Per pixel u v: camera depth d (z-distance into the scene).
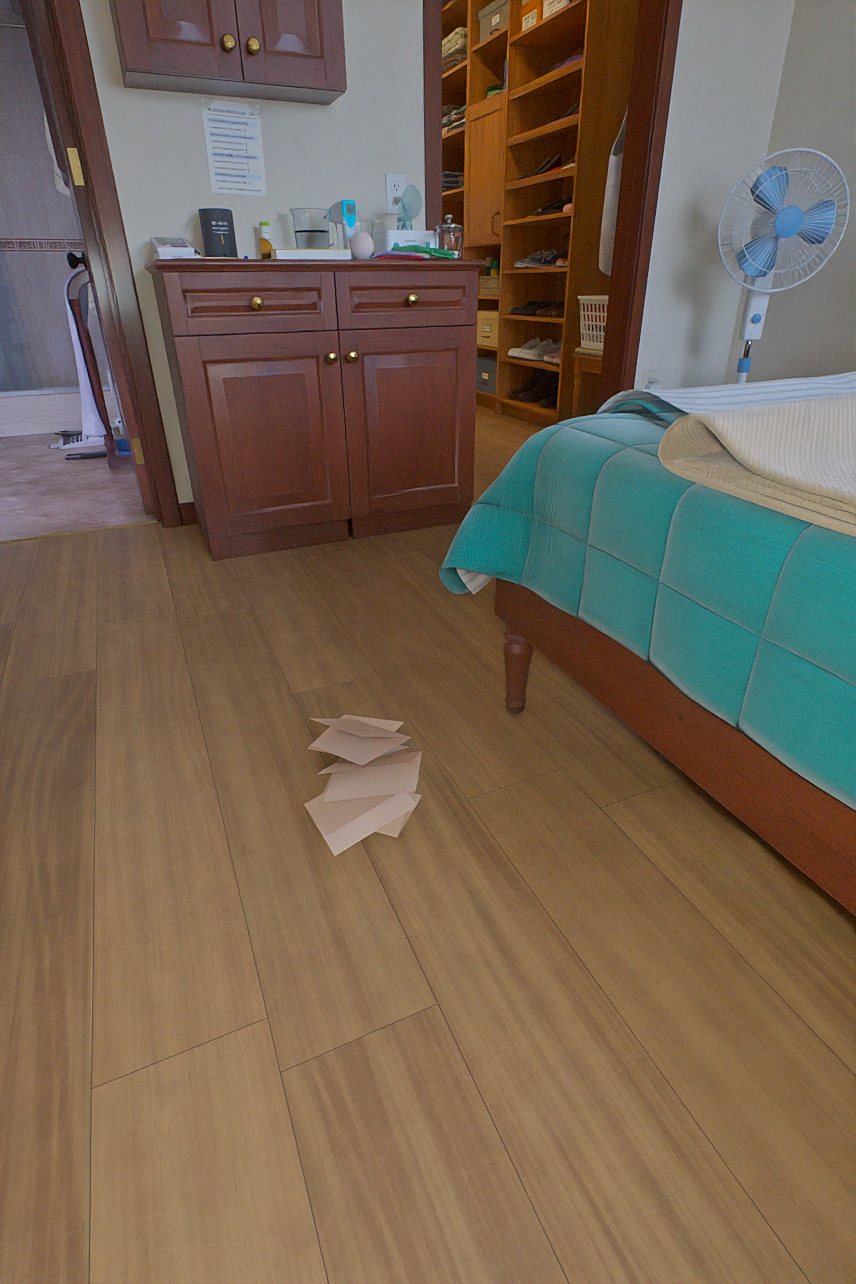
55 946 0.867
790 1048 0.743
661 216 2.612
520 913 0.905
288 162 2.037
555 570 1.015
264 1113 0.690
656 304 2.772
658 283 2.733
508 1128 0.676
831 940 0.863
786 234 2.269
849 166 2.404
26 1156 0.658
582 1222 0.608
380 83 2.046
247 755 1.213
